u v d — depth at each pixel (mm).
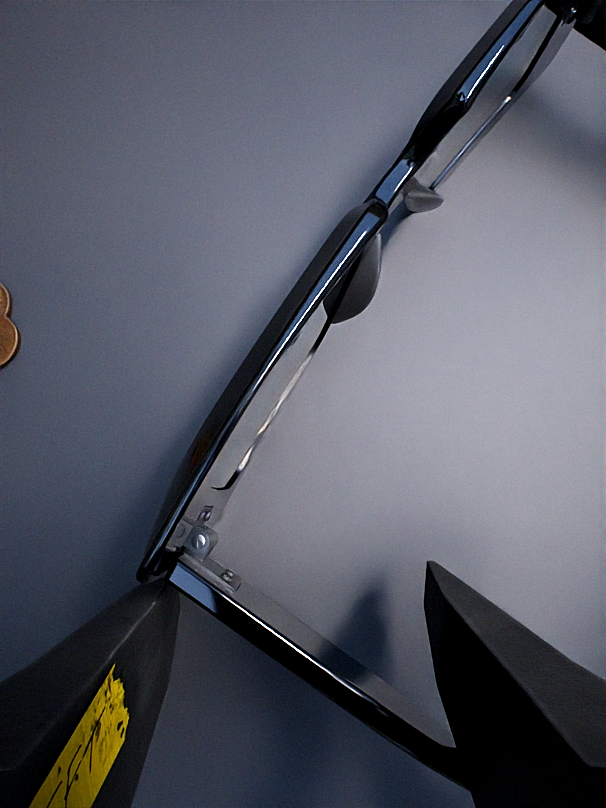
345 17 162
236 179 154
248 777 133
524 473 144
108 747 87
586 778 66
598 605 140
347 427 145
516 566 141
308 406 146
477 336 149
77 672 84
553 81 160
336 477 144
